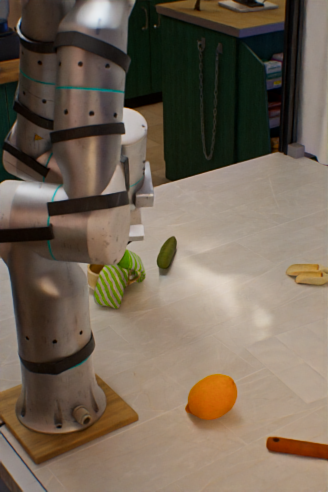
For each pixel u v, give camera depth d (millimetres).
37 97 1364
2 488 2101
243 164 2494
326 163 2479
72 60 1205
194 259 1969
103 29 1197
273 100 3860
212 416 1415
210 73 3876
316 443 1358
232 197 2282
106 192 1234
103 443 1397
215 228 2114
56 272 1302
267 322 1721
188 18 3864
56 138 1232
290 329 1696
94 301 1773
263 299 1802
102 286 1771
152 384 1540
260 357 1610
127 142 1463
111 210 1222
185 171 4290
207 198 2279
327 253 1984
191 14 3849
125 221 1285
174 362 1601
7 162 1484
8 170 1502
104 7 1209
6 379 1561
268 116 3648
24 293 1297
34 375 1369
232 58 3706
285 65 2443
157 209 2221
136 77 5400
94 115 1212
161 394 1513
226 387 1404
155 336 1682
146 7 5242
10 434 1420
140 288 1853
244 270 1918
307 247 2013
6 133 2586
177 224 2138
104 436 1412
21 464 1358
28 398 1404
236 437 1404
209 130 4009
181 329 1703
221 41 3740
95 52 1194
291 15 2363
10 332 1703
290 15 2379
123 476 1325
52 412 1390
